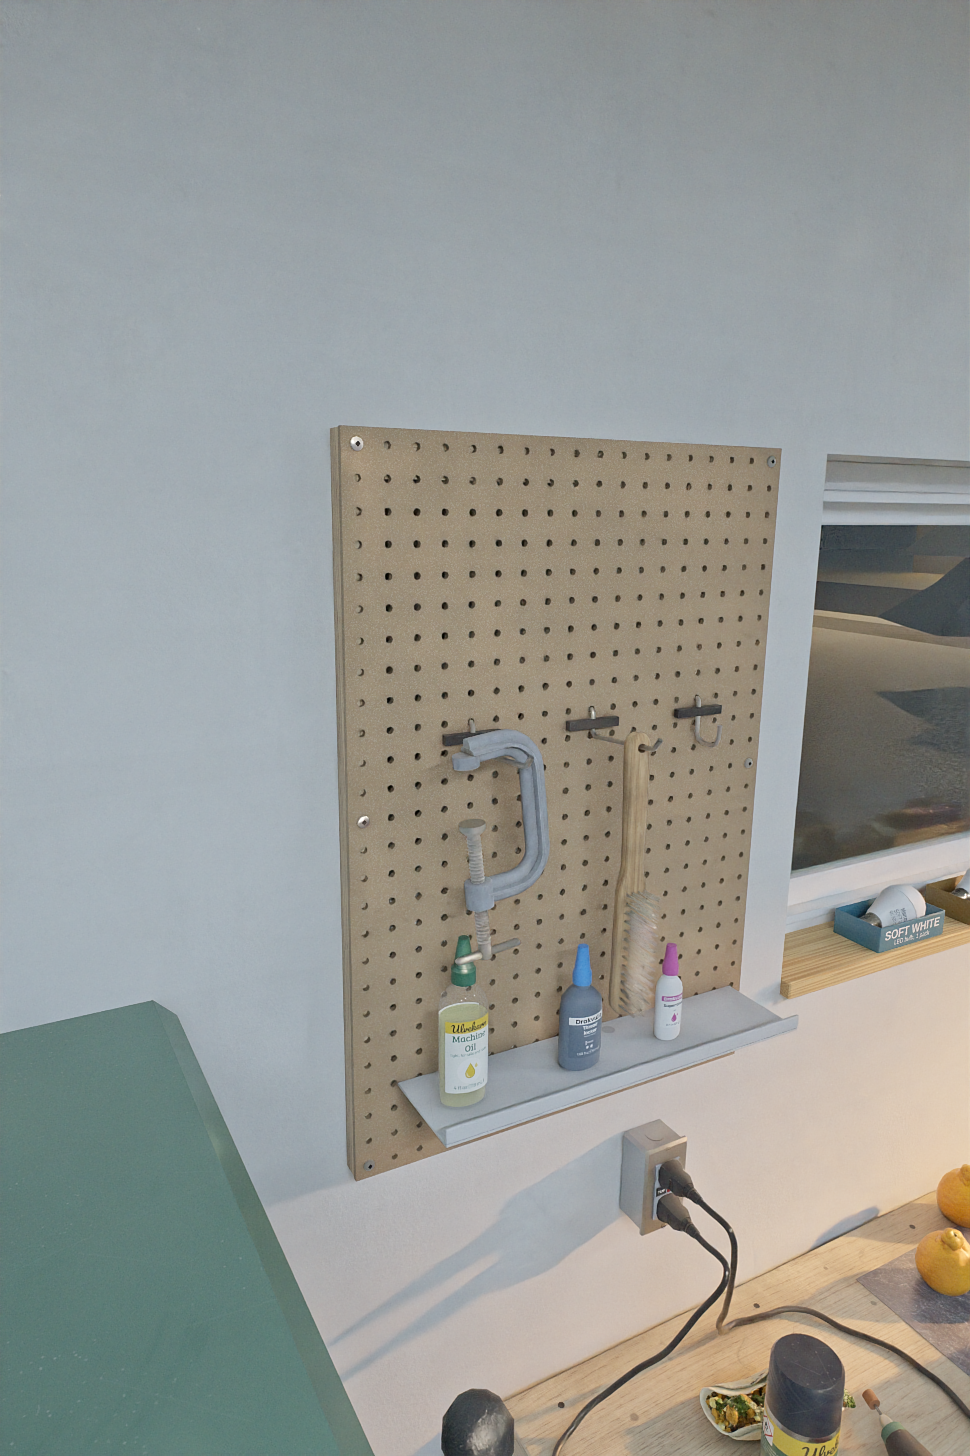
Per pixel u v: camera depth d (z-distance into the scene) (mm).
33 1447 379
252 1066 826
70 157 629
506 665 837
